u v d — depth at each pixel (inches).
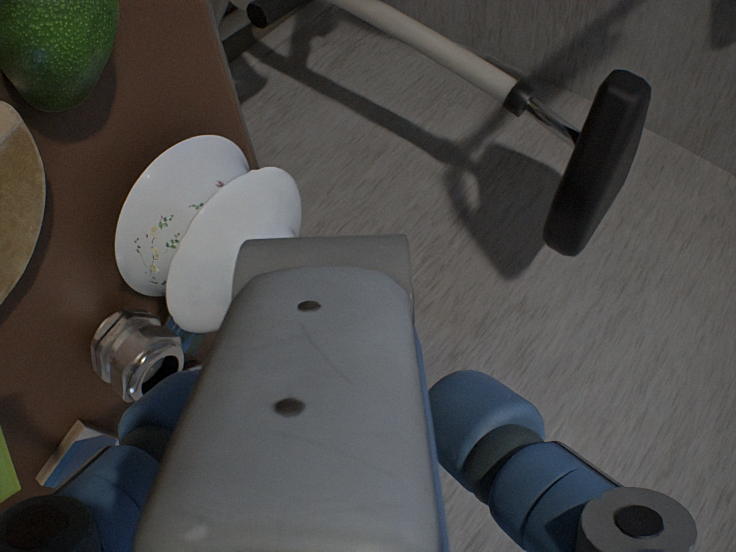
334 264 2.81
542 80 48.85
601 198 27.97
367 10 31.96
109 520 3.98
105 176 12.76
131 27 11.19
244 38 51.88
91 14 7.90
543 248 40.23
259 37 53.40
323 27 54.46
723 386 34.11
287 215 13.61
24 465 14.77
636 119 25.63
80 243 13.09
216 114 14.78
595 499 3.89
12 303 12.11
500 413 5.02
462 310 38.28
